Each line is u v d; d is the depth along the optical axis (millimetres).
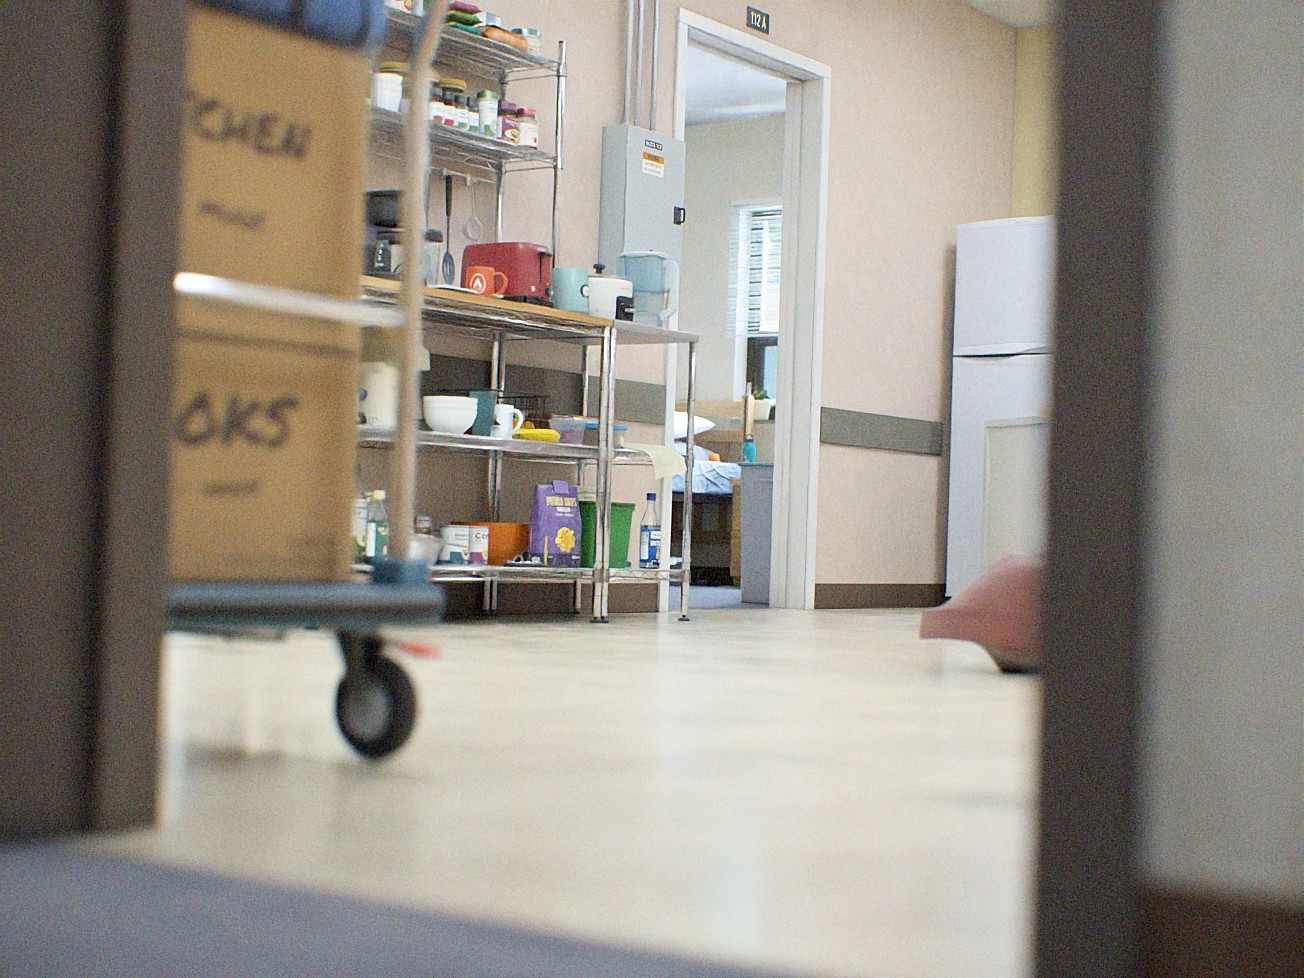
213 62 2220
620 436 6380
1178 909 1053
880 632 6214
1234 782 1043
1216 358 1056
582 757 2480
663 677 3924
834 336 8190
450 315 6036
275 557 2304
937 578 8921
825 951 1358
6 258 1661
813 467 8049
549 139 6714
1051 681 1089
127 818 1750
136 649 1775
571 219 6814
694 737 2773
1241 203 1052
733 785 2251
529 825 1892
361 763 2340
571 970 1272
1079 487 1083
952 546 8812
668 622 6416
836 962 1324
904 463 8668
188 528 2201
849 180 8265
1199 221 1064
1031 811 1092
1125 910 1061
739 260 11651
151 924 1372
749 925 1440
